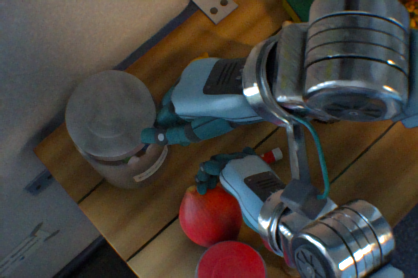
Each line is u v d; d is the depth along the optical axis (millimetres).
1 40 623
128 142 665
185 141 531
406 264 1563
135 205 814
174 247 799
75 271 1590
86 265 1593
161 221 808
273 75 445
